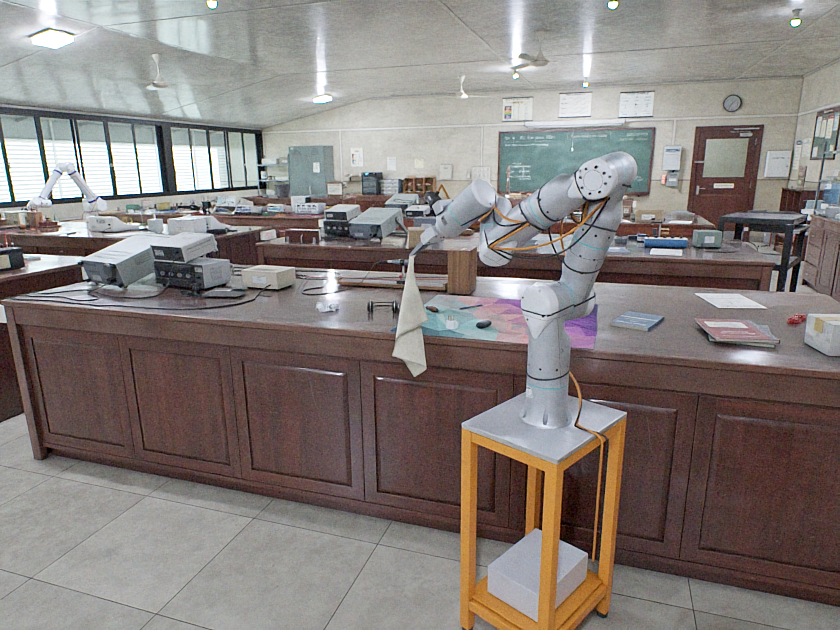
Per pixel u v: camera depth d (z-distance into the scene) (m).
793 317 2.348
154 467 2.957
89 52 6.837
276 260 4.985
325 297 2.894
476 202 1.705
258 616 2.026
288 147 13.346
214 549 2.384
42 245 5.844
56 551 2.384
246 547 2.394
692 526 2.090
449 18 6.009
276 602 2.090
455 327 2.302
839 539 1.939
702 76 10.326
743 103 10.716
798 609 2.028
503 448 1.665
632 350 2.022
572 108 11.665
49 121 9.956
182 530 2.512
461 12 5.778
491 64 8.817
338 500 2.575
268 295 2.954
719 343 2.088
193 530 2.511
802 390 1.847
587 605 1.873
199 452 2.772
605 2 5.480
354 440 2.469
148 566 2.287
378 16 5.894
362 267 4.740
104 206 7.829
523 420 1.763
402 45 7.337
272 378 2.526
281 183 14.173
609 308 2.608
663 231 4.634
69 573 2.253
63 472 3.004
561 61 8.630
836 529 1.934
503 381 2.186
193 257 3.117
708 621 1.980
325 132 13.482
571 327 2.310
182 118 11.205
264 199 11.719
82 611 2.059
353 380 2.398
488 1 5.398
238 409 2.631
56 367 2.944
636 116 11.324
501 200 1.783
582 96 11.553
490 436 1.689
